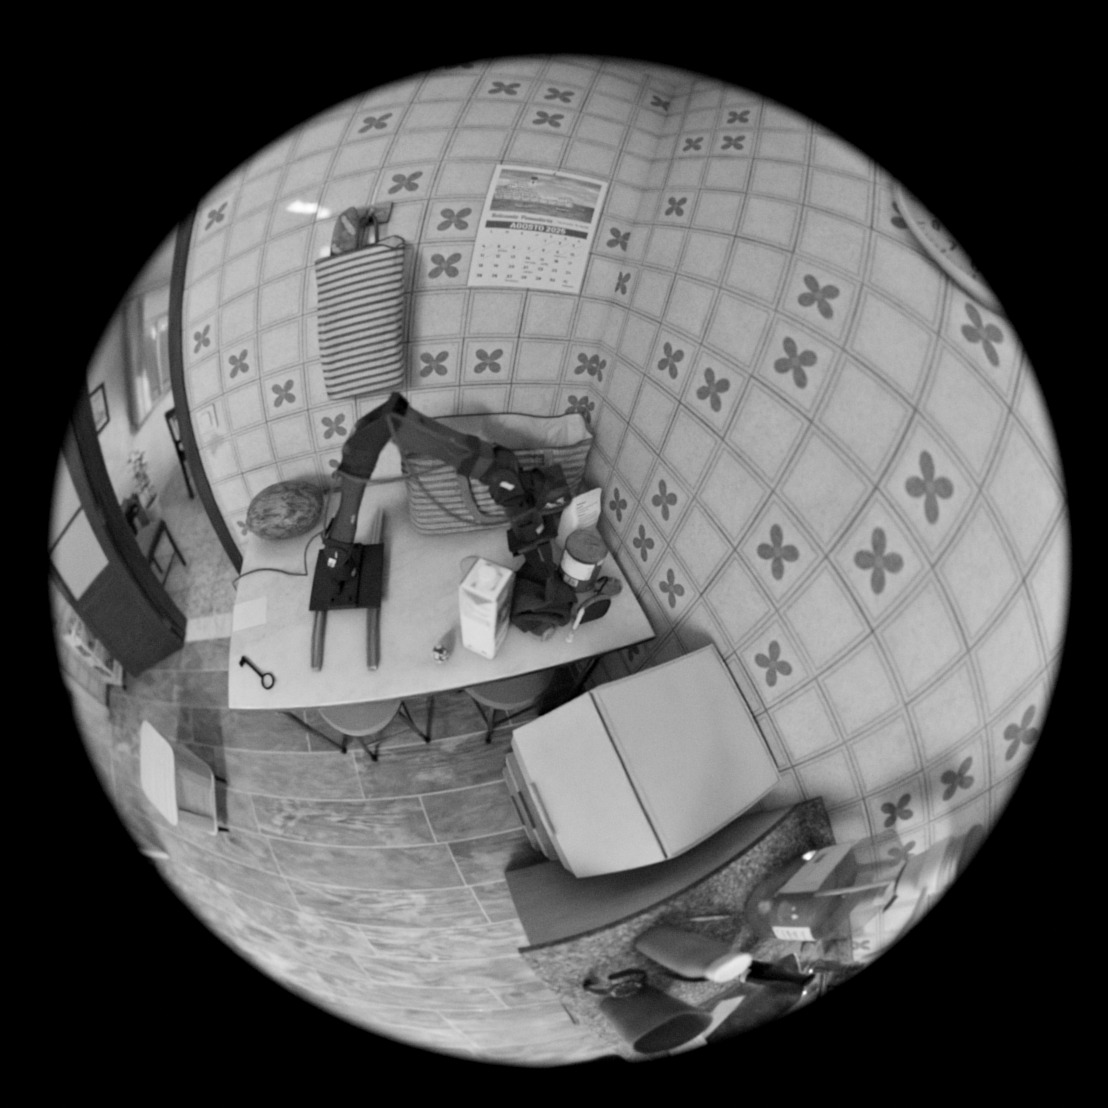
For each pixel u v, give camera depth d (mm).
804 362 388
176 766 351
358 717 823
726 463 620
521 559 922
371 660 644
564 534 928
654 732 545
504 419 936
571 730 575
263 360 534
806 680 489
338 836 803
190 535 1433
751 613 617
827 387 366
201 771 516
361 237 413
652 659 964
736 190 267
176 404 383
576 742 562
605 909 368
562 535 937
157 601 763
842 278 226
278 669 576
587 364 973
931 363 154
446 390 889
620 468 973
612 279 752
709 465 664
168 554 1253
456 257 580
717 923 261
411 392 850
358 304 499
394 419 467
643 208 528
